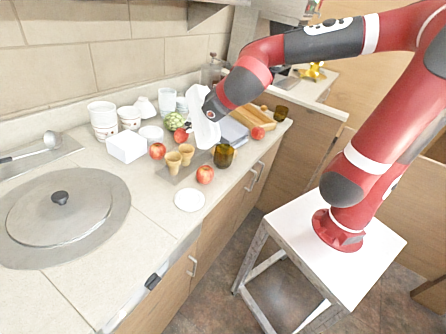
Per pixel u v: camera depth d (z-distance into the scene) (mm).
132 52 1040
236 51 1569
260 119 1286
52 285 489
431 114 431
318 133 1356
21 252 526
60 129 902
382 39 513
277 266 1561
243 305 1331
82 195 657
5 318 433
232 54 1595
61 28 770
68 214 602
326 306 1274
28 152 783
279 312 1334
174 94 1058
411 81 420
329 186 611
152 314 819
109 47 939
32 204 610
